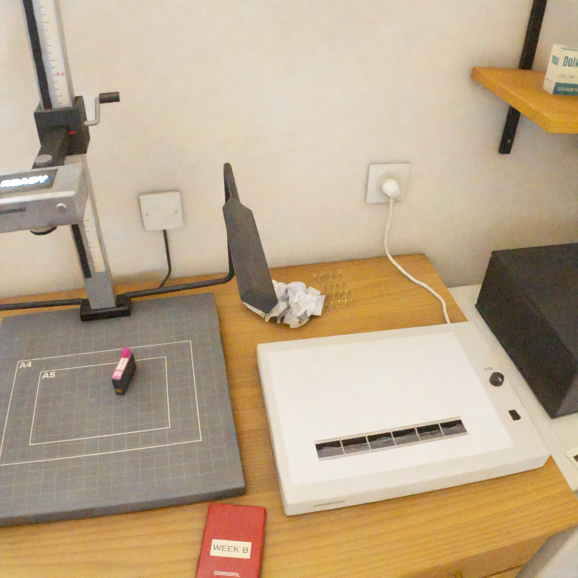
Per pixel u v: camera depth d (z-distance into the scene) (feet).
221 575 2.030
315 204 3.432
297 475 2.309
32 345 2.841
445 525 2.301
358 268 3.712
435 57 2.945
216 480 2.307
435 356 2.910
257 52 2.707
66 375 2.698
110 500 2.189
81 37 2.424
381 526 2.288
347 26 2.719
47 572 2.005
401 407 2.629
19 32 2.319
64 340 2.888
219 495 2.302
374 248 3.788
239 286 1.902
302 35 2.700
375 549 2.204
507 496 2.421
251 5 2.535
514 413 2.620
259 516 2.242
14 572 1.984
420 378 2.782
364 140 3.208
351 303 3.425
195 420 2.546
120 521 2.220
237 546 2.130
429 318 3.358
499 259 3.238
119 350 2.860
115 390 2.600
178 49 2.595
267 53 2.723
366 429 2.518
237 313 3.292
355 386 2.718
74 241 2.683
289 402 2.616
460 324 3.122
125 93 2.674
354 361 2.849
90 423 2.483
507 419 2.600
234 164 3.111
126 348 2.661
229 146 3.028
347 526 2.282
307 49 2.758
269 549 2.180
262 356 2.840
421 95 3.090
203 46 2.617
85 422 2.485
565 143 3.558
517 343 3.151
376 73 2.937
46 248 3.148
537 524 2.309
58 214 1.763
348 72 2.897
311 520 2.295
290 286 3.238
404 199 3.539
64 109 2.199
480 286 3.807
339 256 3.761
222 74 2.741
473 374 2.822
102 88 2.623
